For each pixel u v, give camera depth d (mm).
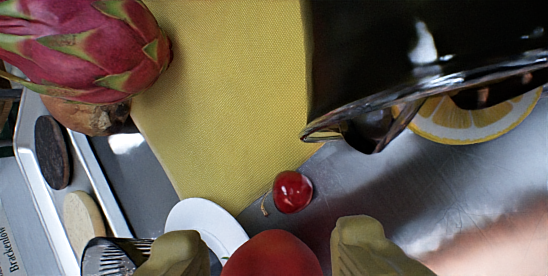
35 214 532
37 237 516
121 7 184
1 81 908
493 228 134
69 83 182
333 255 112
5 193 521
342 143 172
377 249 101
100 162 368
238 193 228
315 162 185
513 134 125
